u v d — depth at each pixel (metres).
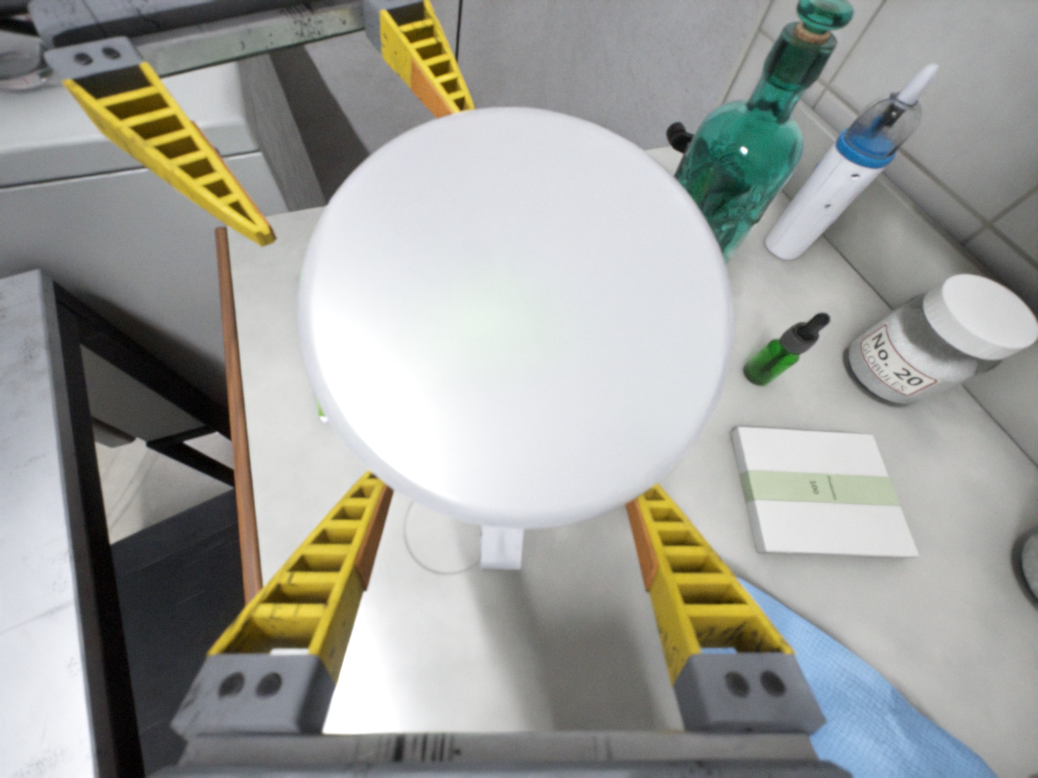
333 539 0.122
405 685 0.242
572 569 0.278
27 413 0.339
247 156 0.396
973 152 0.335
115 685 0.285
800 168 0.454
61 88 0.368
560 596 0.270
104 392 0.583
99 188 0.375
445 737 0.082
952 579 0.295
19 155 0.336
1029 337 0.286
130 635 0.678
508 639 0.257
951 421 0.356
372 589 0.263
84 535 0.314
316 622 0.099
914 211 0.371
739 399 0.349
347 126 0.918
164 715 0.636
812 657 0.246
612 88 0.737
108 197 0.383
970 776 0.207
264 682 0.085
